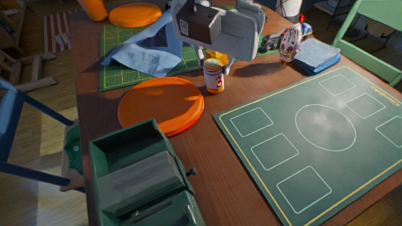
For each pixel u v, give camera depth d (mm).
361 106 405
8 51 1844
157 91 404
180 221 218
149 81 424
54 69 1683
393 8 552
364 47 1934
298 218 273
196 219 206
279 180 306
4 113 500
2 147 459
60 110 1396
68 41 1943
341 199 289
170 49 511
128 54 460
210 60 376
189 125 364
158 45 519
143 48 498
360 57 686
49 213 977
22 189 1049
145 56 470
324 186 301
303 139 354
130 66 471
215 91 420
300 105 406
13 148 1203
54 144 1223
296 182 305
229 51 335
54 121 1335
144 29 596
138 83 445
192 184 305
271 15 668
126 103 383
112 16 608
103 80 450
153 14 619
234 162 328
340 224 271
